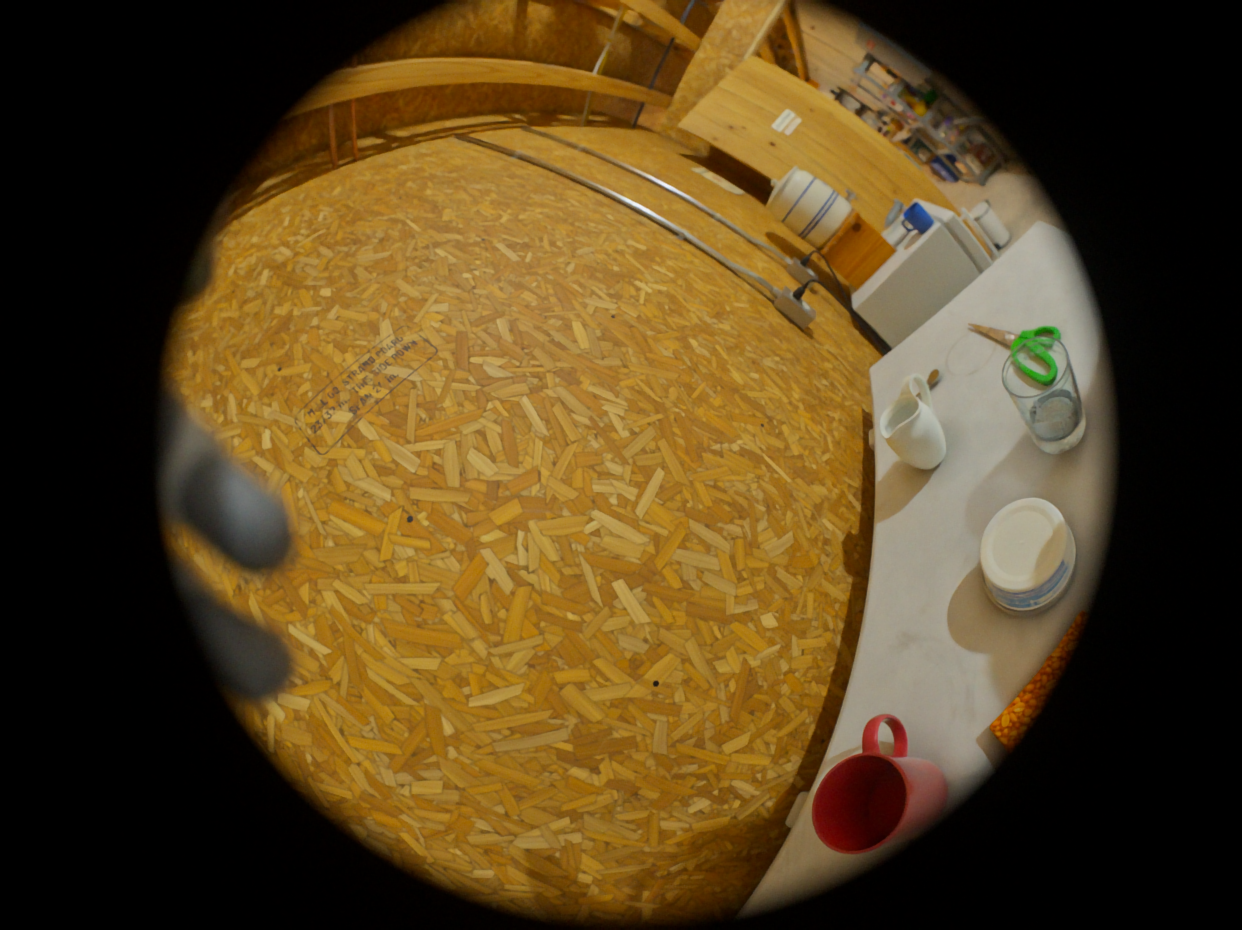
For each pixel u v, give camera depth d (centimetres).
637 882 14.8
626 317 50.4
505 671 24.0
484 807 16.2
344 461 26.0
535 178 66.7
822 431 57.0
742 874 16.7
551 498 33.3
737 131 116.7
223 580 14.2
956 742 11.2
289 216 34.2
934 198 105.3
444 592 25.2
